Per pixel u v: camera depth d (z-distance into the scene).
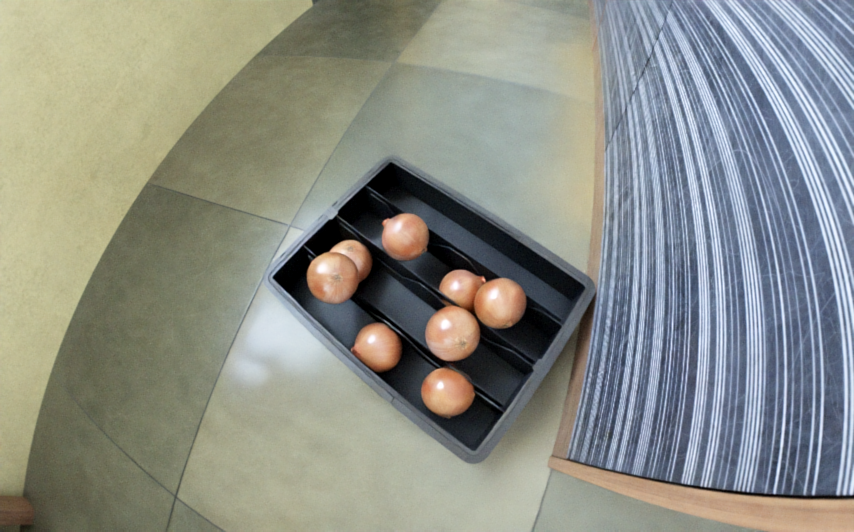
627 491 0.234
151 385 0.527
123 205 0.716
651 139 0.411
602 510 0.418
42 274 0.493
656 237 0.350
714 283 0.219
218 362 0.554
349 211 0.638
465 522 0.429
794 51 0.126
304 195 0.718
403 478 0.467
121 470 0.437
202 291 0.621
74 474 0.411
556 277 0.562
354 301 0.583
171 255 0.663
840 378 0.078
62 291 0.558
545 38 1.005
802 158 0.131
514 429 0.496
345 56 0.972
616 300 0.428
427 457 0.482
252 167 0.767
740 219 0.198
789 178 0.144
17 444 0.373
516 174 0.725
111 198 0.671
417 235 0.519
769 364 0.135
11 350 0.401
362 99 0.860
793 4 0.114
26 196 0.420
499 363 0.539
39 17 0.301
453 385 0.449
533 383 0.452
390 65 0.932
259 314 0.597
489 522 0.427
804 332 0.113
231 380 0.539
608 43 0.743
